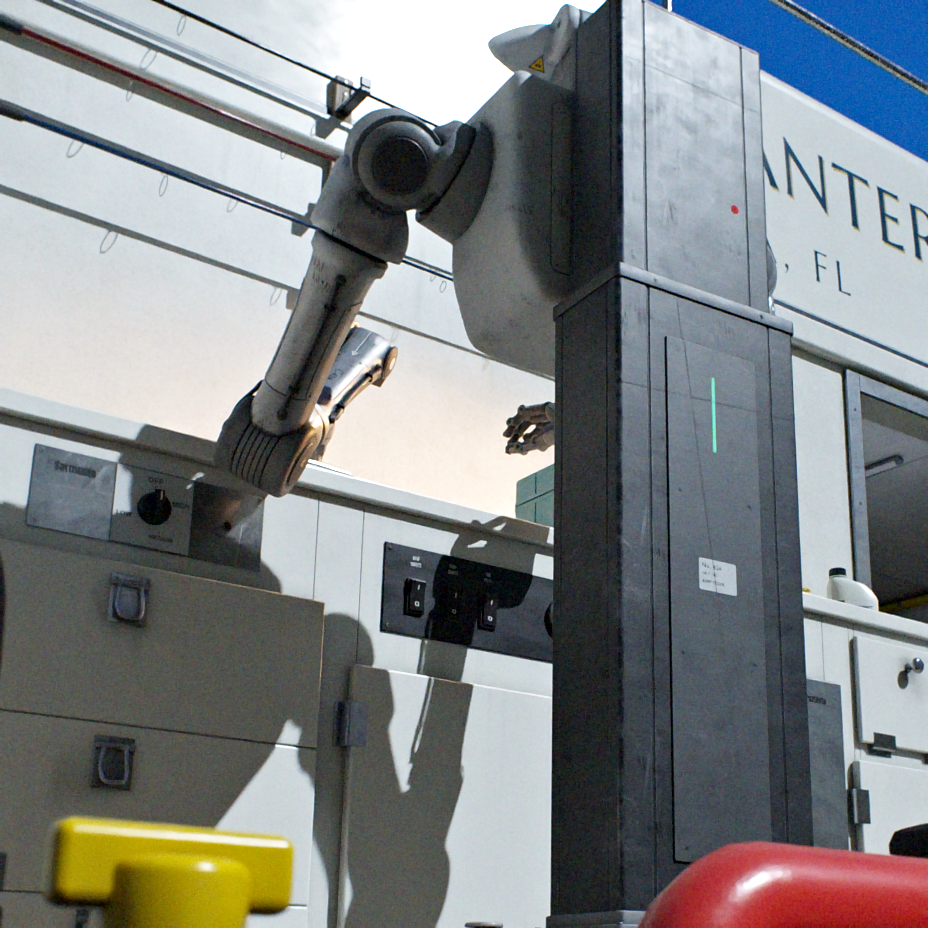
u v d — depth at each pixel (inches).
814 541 131.42
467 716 75.42
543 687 80.01
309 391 64.47
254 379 98.11
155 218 96.16
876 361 141.89
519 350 62.83
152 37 99.21
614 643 49.23
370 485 75.17
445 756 73.98
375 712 71.97
